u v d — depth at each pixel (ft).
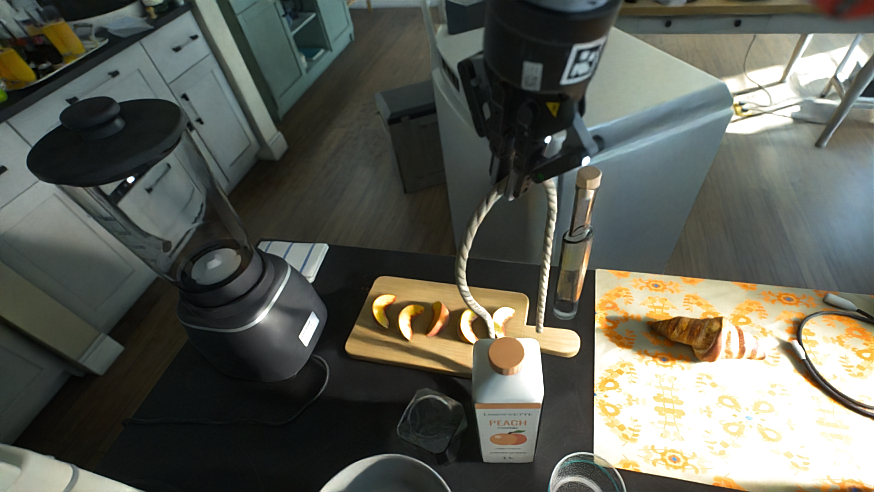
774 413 1.897
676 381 2.029
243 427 2.051
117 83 5.871
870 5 0.361
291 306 2.061
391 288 2.472
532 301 2.406
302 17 10.935
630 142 3.512
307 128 9.837
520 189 1.158
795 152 7.885
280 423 2.029
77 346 5.558
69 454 5.171
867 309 2.203
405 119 6.901
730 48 10.819
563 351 2.122
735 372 2.036
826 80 9.453
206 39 7.204
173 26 6.580
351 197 8.032
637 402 1.977
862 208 6.826
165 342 6.158
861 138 8.005
